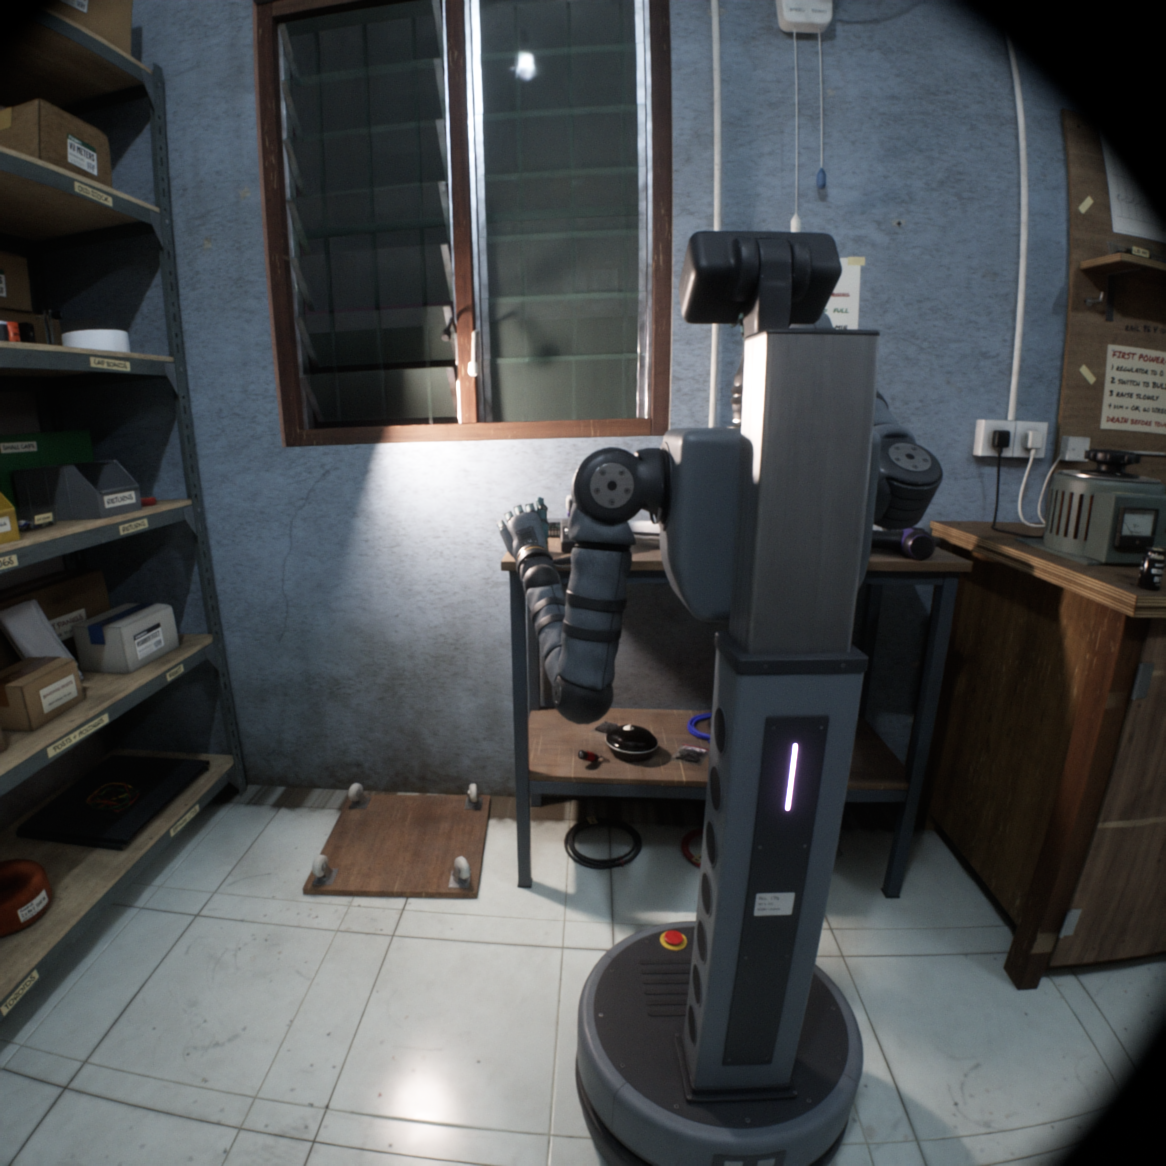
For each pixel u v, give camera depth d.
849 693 0.685
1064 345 1.490
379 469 1.802
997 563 1.450
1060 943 1.169
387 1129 1.046
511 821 1.919
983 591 1.511
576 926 1.508
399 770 2.069
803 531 0.653
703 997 0.827
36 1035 1.190
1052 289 1.457
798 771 0.712
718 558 0.759
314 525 1.870
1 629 1.494
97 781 1.870
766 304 0.728
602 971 1.102
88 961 1.397
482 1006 1.298
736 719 0.702
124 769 1.940
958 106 1.365
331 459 1.810
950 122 1.381
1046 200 1.396
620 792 1.538
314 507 1.855
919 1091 1.042
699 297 0.775
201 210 1.654
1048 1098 0.971
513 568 1.395
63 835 1.618
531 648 1.845
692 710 1.869
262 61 1.546
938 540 1.673
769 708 0.695
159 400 1.819
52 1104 1.046
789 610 0.677
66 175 1.265
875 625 1.709
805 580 0.667
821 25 1.322
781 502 0.646
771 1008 0.811
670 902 1.572
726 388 1.635
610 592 0.829
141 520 1.604
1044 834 1.247
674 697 1.888
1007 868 1.369
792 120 1.435
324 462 1.814
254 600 1.961
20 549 1.228
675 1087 0.884
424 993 1.333
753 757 0.712
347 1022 1.263
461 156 1.570
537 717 1.855
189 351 1.769
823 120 1.425
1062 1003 1.166
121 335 1.523
